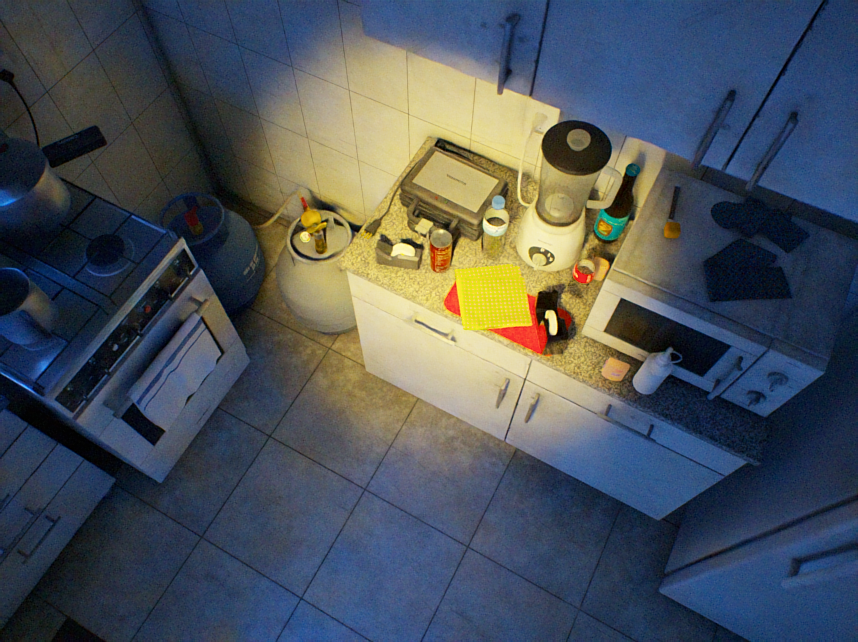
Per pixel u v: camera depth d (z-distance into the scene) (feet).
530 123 5.396
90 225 5.892
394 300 5.899
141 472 7.706
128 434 6.341
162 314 6.016
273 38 6.376
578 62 3.645
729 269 4.569
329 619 6.982
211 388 7.432
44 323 5.131
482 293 5.505
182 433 7.285
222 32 6.691
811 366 4.261
